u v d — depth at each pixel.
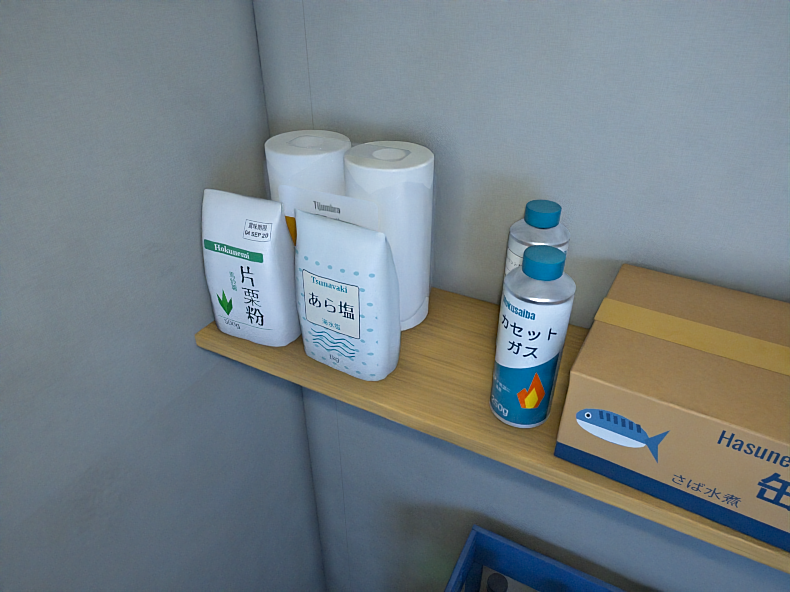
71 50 0.553
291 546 1.275
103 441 0.711
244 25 0.747
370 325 0.614
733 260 0.624
